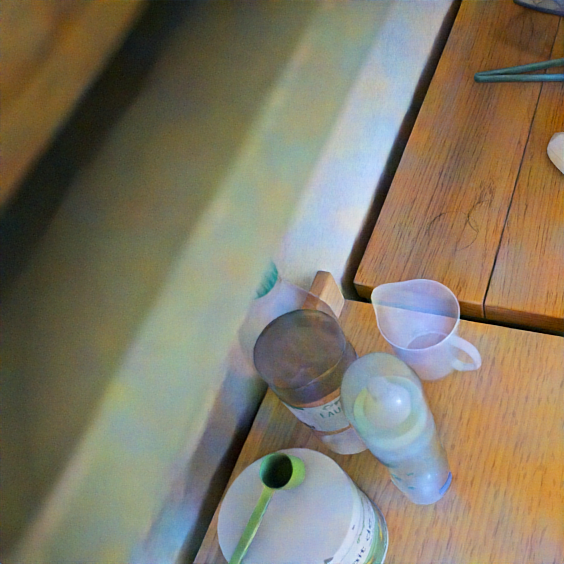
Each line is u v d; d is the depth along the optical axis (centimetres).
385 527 52.4
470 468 55.4
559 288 66.4
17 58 8.3
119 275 9.2
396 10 71.1
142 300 9.0
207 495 50.1
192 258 9.4
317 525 41.2
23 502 7.6
